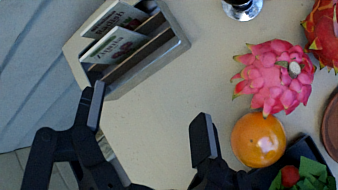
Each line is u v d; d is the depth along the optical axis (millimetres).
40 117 827
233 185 151
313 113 321
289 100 258
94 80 424
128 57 386
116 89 388
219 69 375
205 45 381
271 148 278
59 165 1133
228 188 154
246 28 354
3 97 557
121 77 442
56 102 818
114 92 397
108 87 451
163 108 417
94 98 137
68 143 116
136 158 445
